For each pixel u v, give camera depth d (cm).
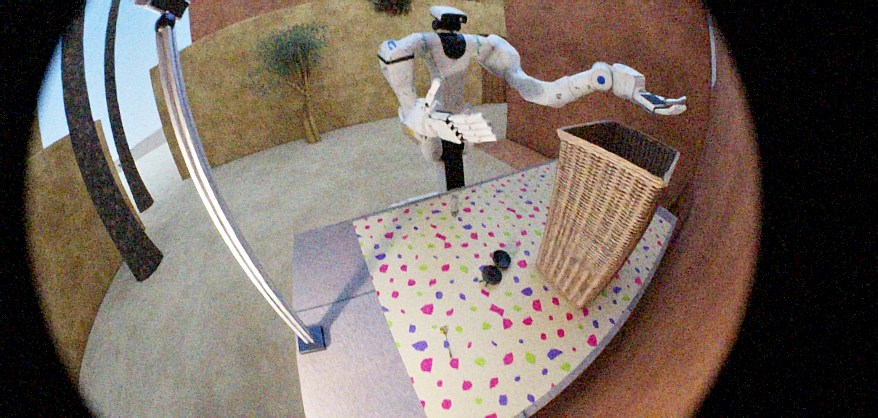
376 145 374.4
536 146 292.1
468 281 51.8
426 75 515.2
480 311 44.3
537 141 287.2
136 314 105.6
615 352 40.4
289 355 102.9
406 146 353.7
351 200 236.7
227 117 408.1
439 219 73.4
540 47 216.2
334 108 489.4
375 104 515.4
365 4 384.8
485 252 58.7
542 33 201.6
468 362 35.2
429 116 52.4
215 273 159.5
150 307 117.1
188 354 90.8
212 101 375.9
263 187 296.1
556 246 41.4
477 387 30.5
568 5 144.0
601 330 31.1
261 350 104.0
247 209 248.8
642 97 31.7
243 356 98.8
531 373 29.8
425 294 50.5
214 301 133.6
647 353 17.7
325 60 427.9
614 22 104.2
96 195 90.6
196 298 134.3
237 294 140.8
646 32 75.2
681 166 90.0
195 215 255.7
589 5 119.4
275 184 298.1
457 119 44.1
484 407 26.8
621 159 22.6
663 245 40.6
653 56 81.9
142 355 74.3
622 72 36.1
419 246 64.3
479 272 53.5
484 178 244.0
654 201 19.1
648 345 20.0
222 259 175.0
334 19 384.9
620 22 97.5
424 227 71.0
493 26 486.4
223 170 407.6
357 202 232.1
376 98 508.8
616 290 37.3
